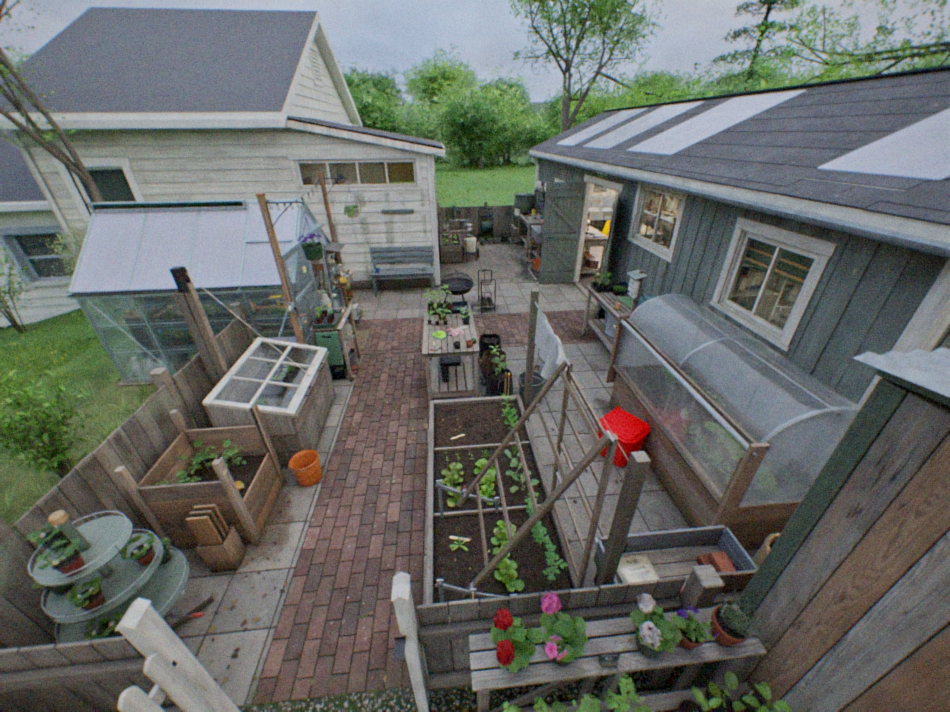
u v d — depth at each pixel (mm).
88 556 1971
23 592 2129
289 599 2679
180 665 1658
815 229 2859
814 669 1335
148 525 3017
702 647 1512
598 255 10054
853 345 2629
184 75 6591
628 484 1630
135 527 2894
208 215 4800
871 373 2534
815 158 3115
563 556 2403
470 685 2204
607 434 1558
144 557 2139
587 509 1917
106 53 6908
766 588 1514
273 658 2378
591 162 6462
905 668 1059
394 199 7176
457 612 1779
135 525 2895
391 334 6190
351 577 2809
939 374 955
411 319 6686
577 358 5497
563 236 7676
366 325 6488
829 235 2758
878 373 1080
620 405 4299
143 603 1494
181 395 3484
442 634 1788
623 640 1534
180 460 3088
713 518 2846
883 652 1112
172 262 4555
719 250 3858
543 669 1453
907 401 1020
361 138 6525
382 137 6548
